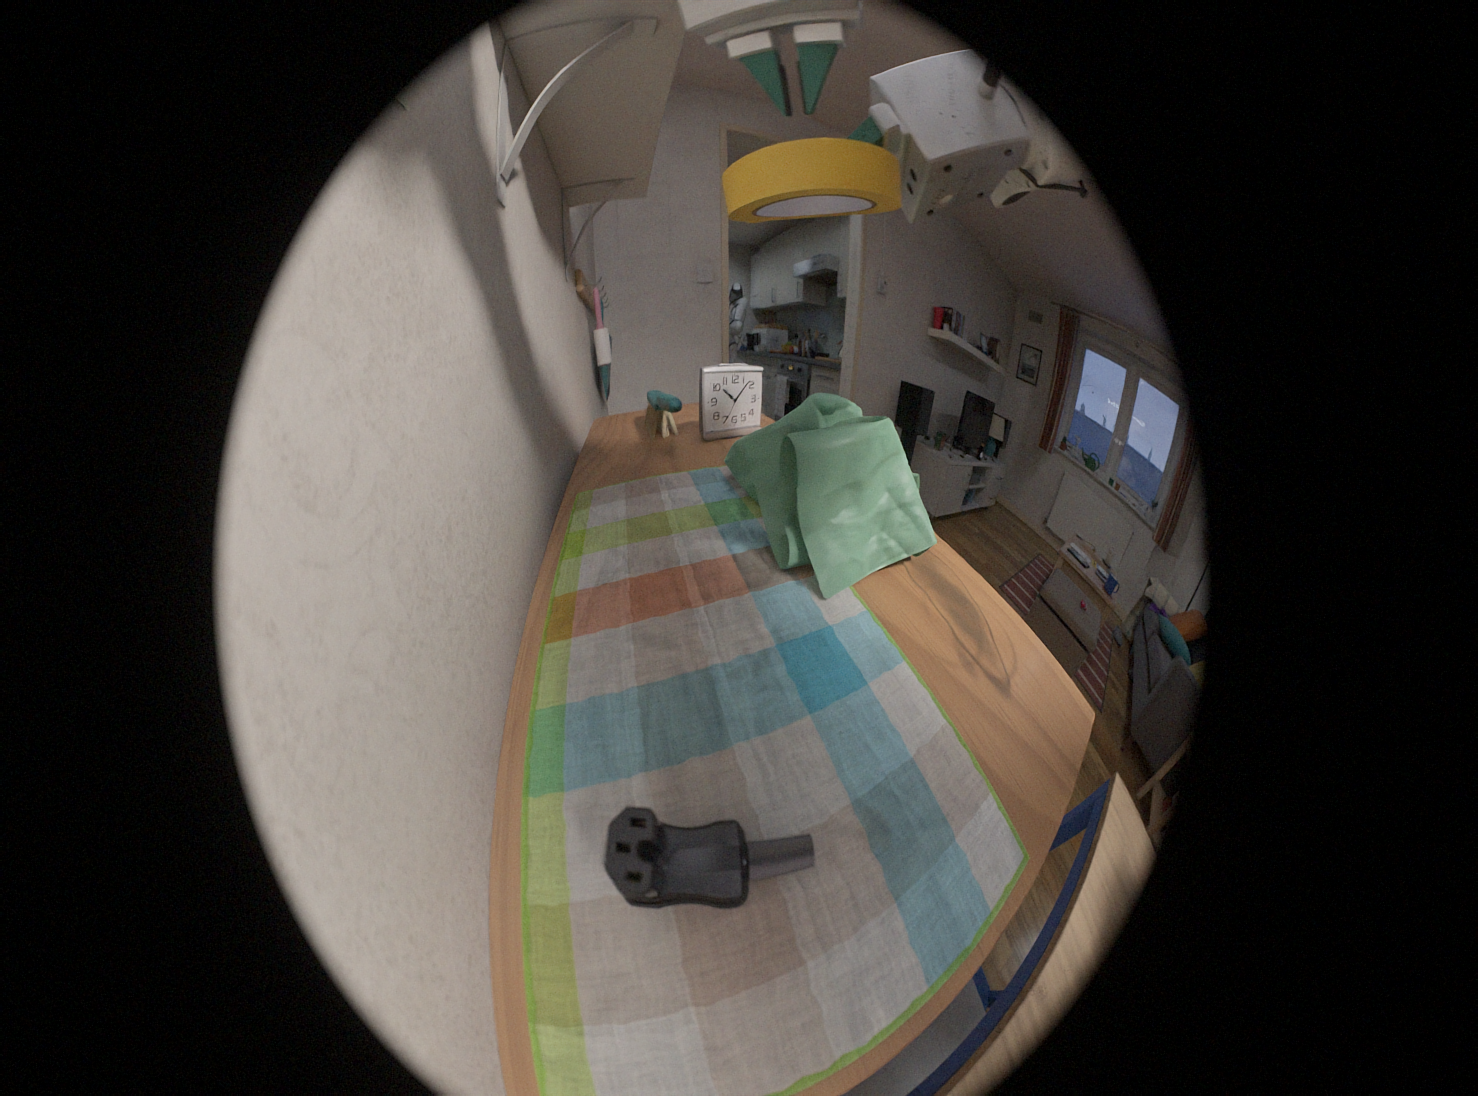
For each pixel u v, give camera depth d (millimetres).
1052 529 1786
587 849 93
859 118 593
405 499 86
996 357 1644
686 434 514
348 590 50
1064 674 120
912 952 55
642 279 1108
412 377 83
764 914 77
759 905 80
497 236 144
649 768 121
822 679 153
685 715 141
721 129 724
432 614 102
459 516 135
